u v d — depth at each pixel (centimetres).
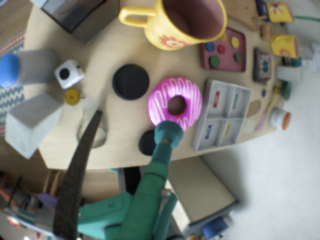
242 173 70.9
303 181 26.7
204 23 14.2
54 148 19.1
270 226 35.0
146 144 23.3
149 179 7.3
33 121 9.2
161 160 9.2
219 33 11.4
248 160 67.2
